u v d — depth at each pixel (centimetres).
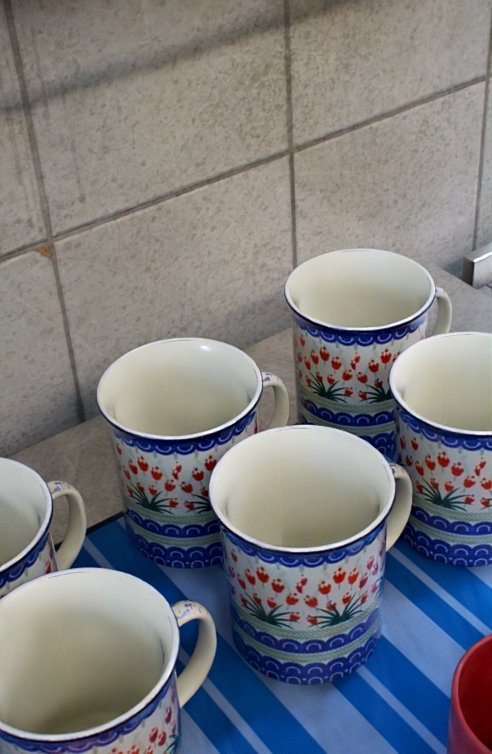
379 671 64.3
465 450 63.7
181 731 55.8
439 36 89.4
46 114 72.6
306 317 72.1
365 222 94.5
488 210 103.2
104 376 68.2
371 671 64.3
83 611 56.7
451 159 97.0
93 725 61.1
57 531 74.5
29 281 77.7
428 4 87.2
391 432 76.8
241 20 77.9
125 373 69.6
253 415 66.6
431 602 68.1
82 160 75.7
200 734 61.7
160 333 86.9
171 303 86.2
